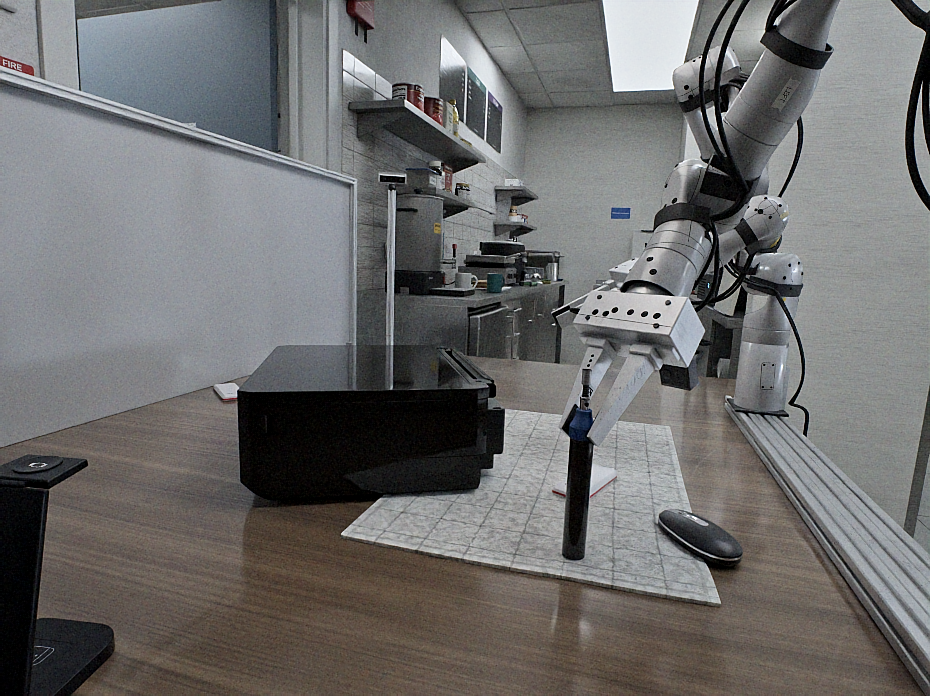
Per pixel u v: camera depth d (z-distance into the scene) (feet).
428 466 2.400
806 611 1.714
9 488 1.246
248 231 4.551
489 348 8.072
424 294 7.906
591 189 18.666
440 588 1.770
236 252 4.431
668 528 2.131
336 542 2.028
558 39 12.924
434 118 8.890
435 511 2.282
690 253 2.031
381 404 2.313
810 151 5.805
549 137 18.820
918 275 5.680
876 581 1.719
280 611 1.621
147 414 3.486
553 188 19.027
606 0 10.776
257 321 4.761
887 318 5.818
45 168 2.913
